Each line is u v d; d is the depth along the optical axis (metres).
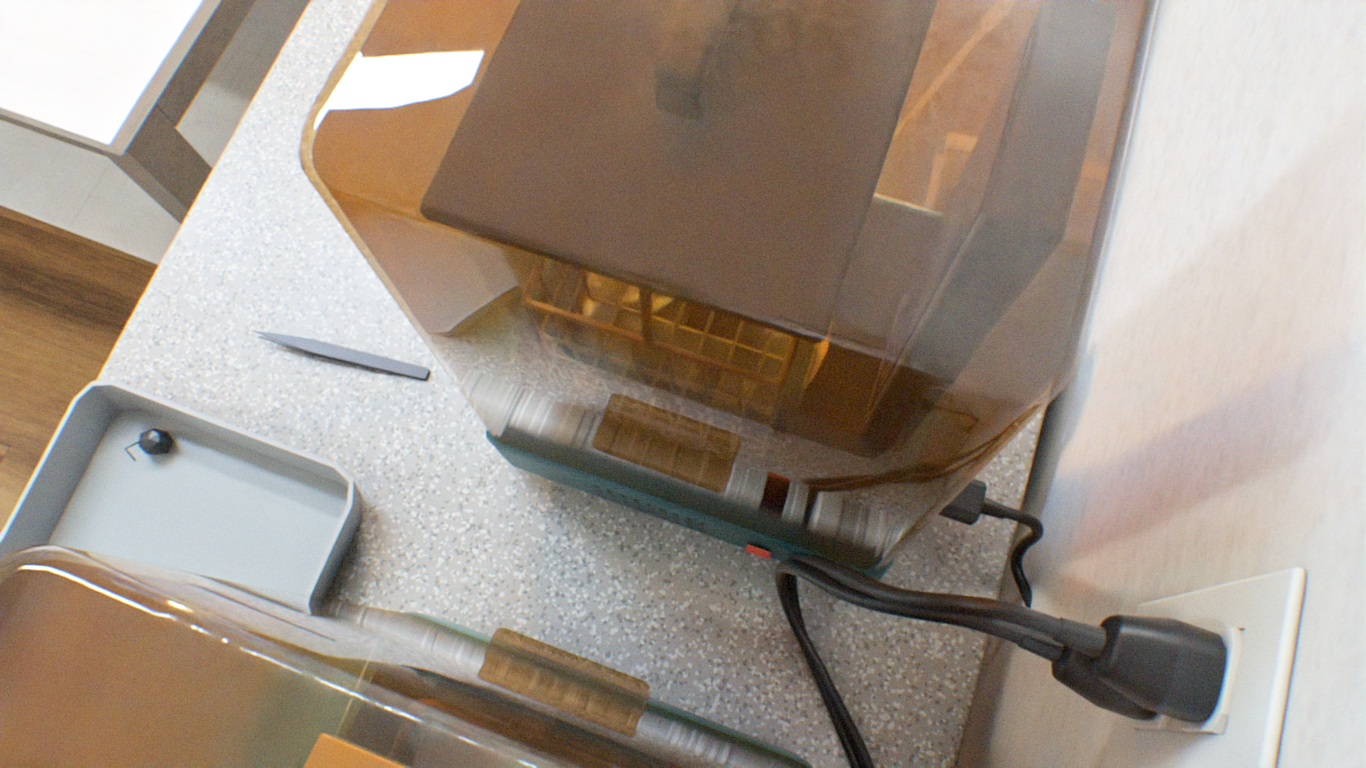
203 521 0.582
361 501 0.583
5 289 1.594
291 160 0.666
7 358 1.553
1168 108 0.591
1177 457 0.406
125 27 0.746
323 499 0.584
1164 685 0.291
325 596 0.566
